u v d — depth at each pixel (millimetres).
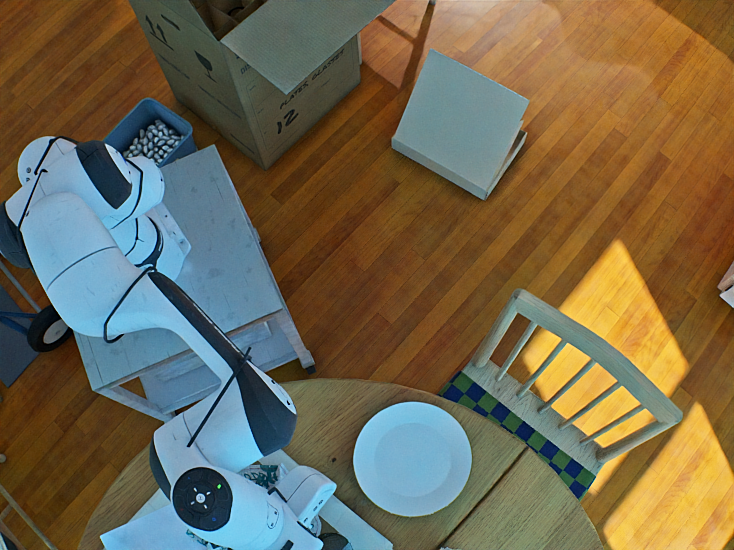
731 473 1973
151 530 1244
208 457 793
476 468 1290
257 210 2297
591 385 2084
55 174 889
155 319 817
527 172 2310
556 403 2071
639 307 2154
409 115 2220
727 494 1952
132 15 2588
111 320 806
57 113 2456
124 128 2259
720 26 2502
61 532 1982
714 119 2363
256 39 1667
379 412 1286
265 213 2293
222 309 1531
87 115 2445
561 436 1598
